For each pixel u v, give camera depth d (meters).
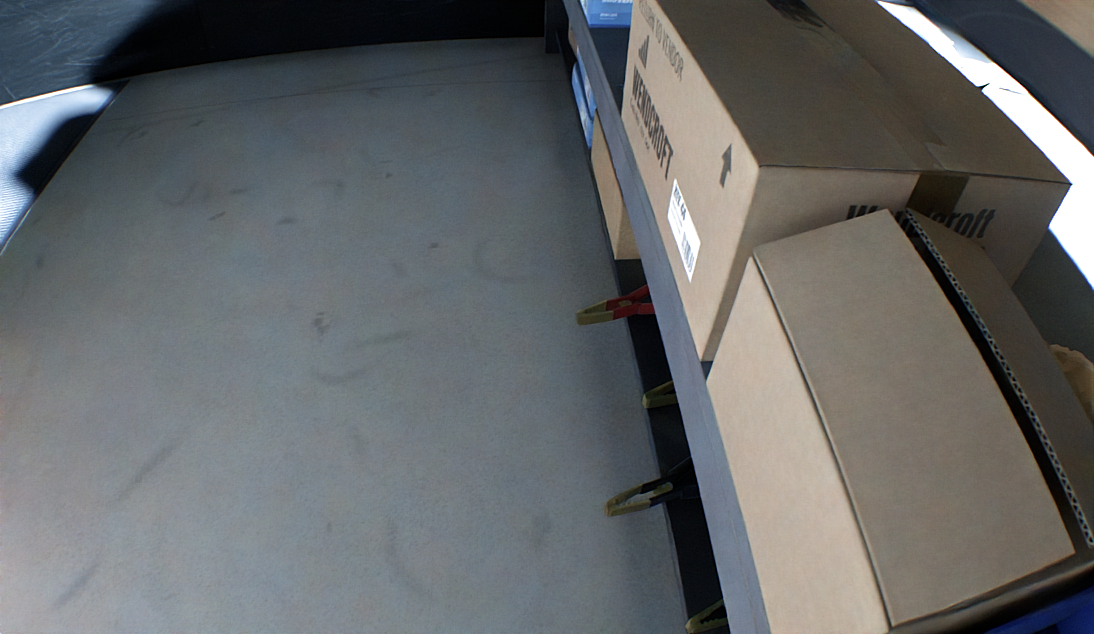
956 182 0.392
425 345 1.026
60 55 1.664
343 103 1.575
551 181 1.334
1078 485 0.241
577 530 0.814
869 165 0.385
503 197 1.294
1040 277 0.611
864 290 0.349
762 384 0.392
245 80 1.698
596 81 0.952
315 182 1.333
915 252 0.351
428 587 0.756
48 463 0.838
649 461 0.886
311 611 0.725
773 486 0.374
